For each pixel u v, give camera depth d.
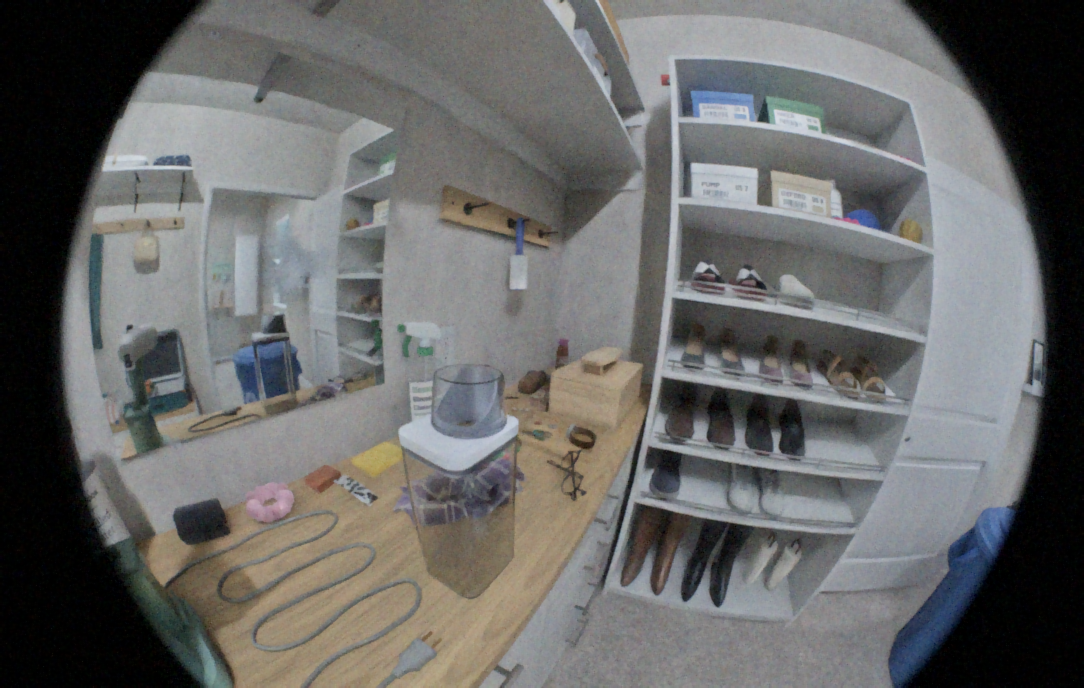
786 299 0.703
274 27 0.160
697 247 1.052
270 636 0.123
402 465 0.522
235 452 0.299
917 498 0.569
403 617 0.219
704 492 0.927
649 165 1.073
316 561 0.253
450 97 0.560
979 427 0.382
